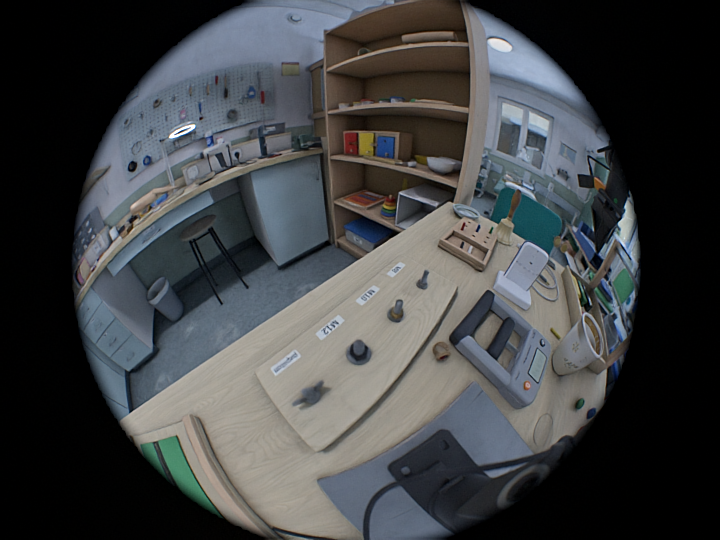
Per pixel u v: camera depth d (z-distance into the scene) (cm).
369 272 31.4
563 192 156.9
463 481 5.2
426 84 60.1
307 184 112.1
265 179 89.3
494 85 144.3
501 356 17.8
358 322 21.9
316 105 124.5
